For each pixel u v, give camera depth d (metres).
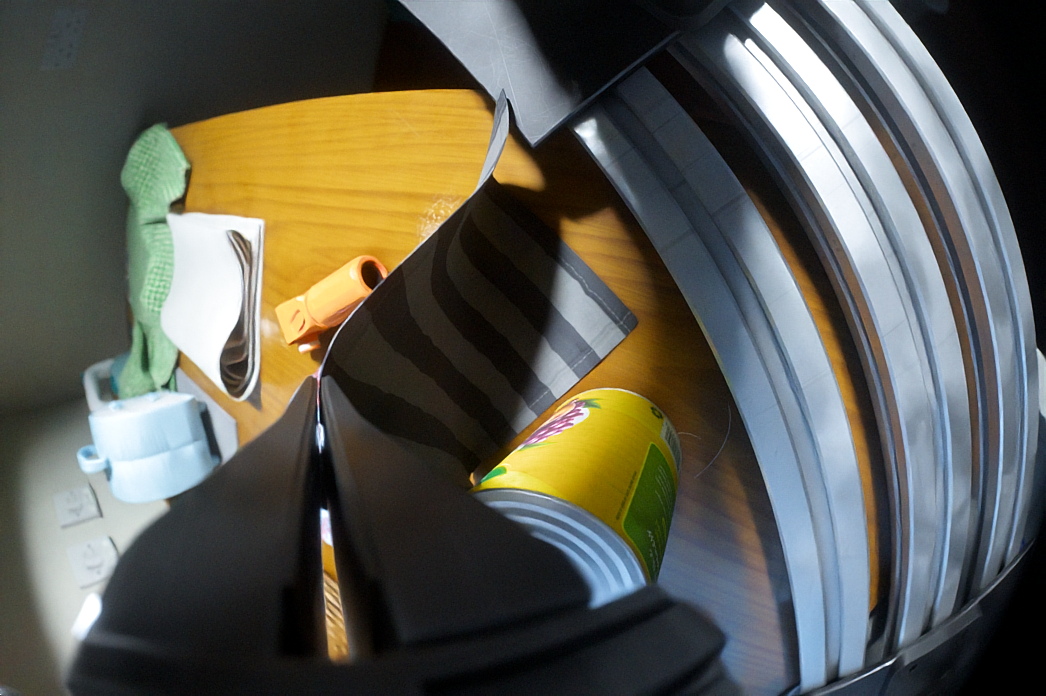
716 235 0.114
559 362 0.192
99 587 0.369
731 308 0.109
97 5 0.449
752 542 0.137
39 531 0.391
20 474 0.467
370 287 0.253
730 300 0.109
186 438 0.428
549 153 0.178
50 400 0.682
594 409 0.155
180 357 0.539
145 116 0.683
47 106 0.478
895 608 0.060
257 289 0.353
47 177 0.545
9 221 0.499
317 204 0.285
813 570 0.088
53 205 0.581
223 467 0.051
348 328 0.109
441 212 0.222
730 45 0.088
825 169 0.078
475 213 0.193
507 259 0.201
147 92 0.659
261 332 0.362
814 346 0.091
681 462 0.159
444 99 0.207
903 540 0.063
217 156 0.383
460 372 0.212
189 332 0.392
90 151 0.609
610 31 0.109
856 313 0.092
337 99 0.258
